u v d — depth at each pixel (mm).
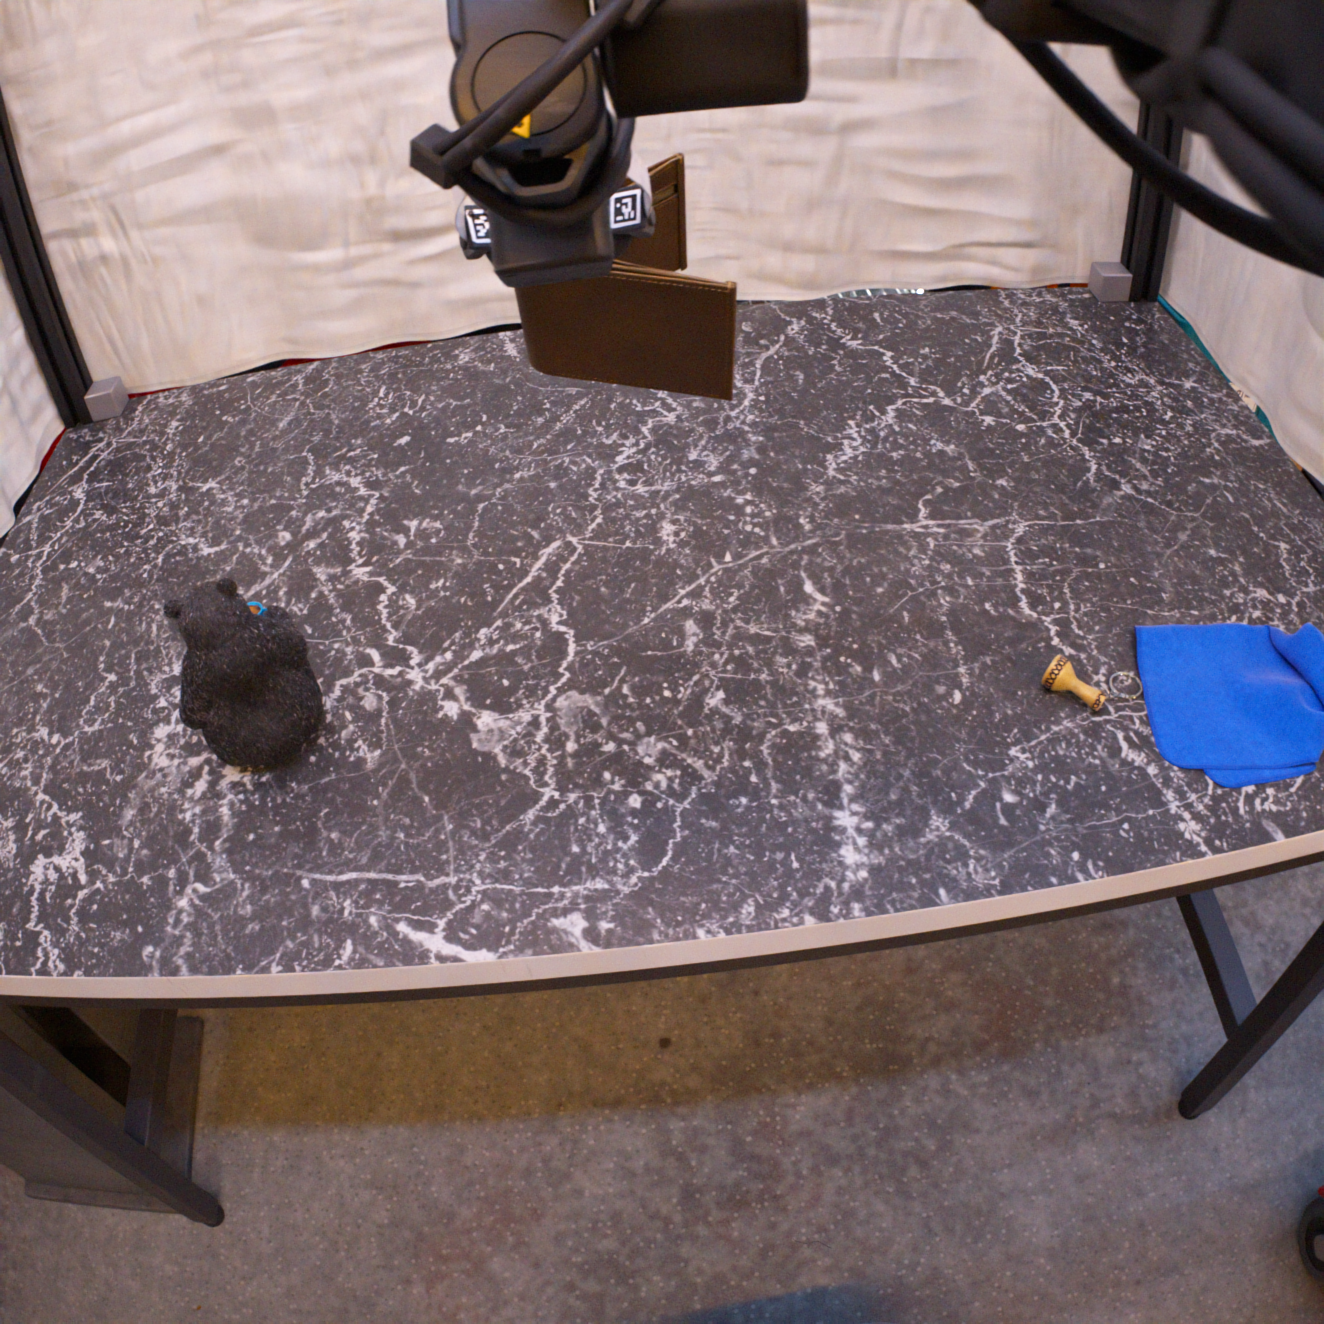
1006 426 945
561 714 739
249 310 1091
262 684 676
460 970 615
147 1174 968
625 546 859
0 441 967
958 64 953
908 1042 1256
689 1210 1129
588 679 760
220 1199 1143
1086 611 771
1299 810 627
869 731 708
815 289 1130
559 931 619
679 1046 1279
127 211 964
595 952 610
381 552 879
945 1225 1085
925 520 857
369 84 917
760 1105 1216
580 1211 1135
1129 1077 1183
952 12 909
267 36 859
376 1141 1205
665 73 243
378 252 1059
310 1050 1296
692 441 956
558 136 264
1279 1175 1047
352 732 740
